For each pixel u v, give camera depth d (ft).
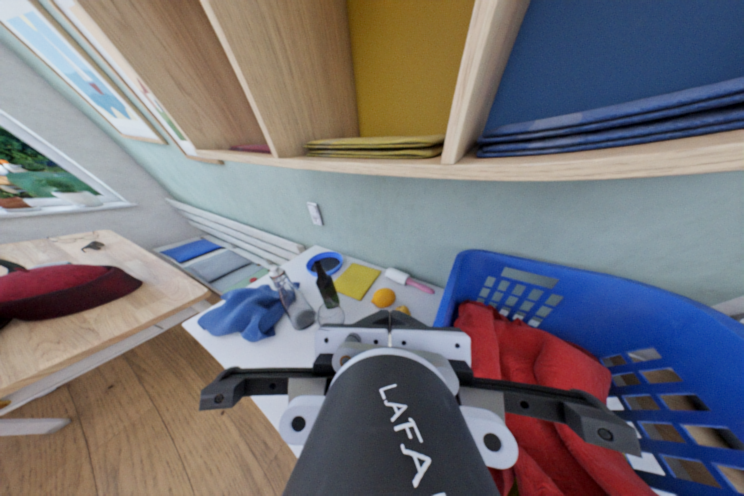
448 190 1.539
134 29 1.297
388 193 1.866
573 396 0.262
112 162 5.495
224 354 1.684
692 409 1.379
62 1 2.823
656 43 0.884
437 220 1.752
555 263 1.464
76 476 3.438
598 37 0.915
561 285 1.390
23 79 4.792
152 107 3.303
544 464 0.987
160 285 3.310
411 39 1.164
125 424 3.797
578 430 0.240
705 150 0.424
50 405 4.252
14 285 2.699
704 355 1.007
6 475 3.624
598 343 1.349
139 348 4.950
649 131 0.533
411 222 1.924
